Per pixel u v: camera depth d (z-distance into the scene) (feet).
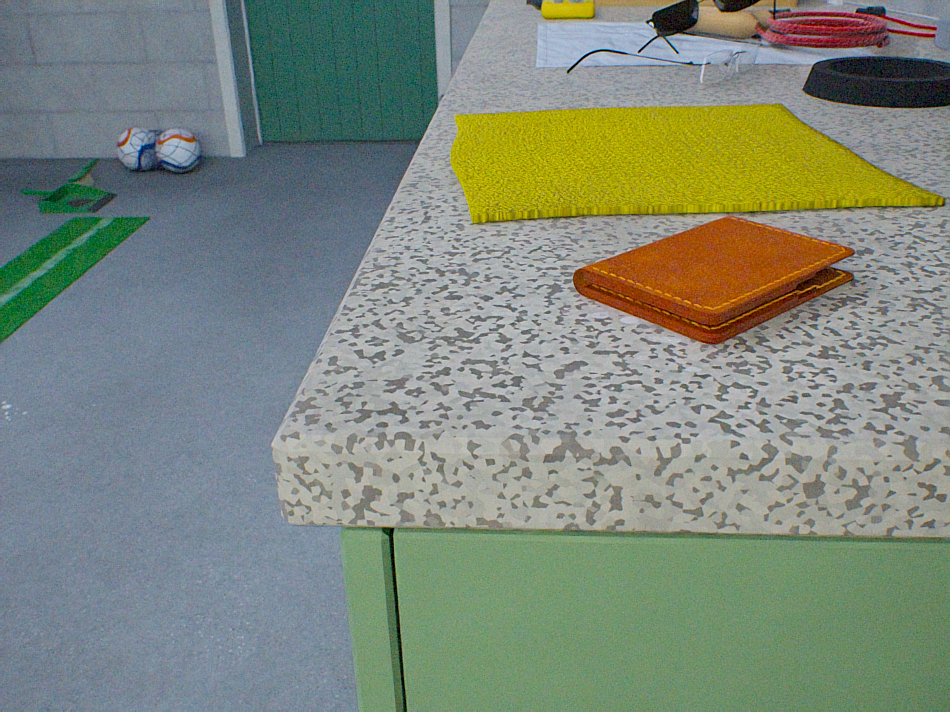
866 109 2.432
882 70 2.748
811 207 1.694
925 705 1.134
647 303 1.295
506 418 1.055
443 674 1.165
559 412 1.064
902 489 0.998
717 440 1.002
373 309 1.342
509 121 2.334
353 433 1.034
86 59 13.554
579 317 1.298
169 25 13.259
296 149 14.349
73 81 13.712
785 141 2.085
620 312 1.310
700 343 1.215
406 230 1.652
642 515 1.036
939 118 2.321
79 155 14.218
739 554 1.051
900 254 1.485
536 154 2.039
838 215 1.666
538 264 1.486
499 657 1.146
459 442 1.020
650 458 1.002
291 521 1.073
